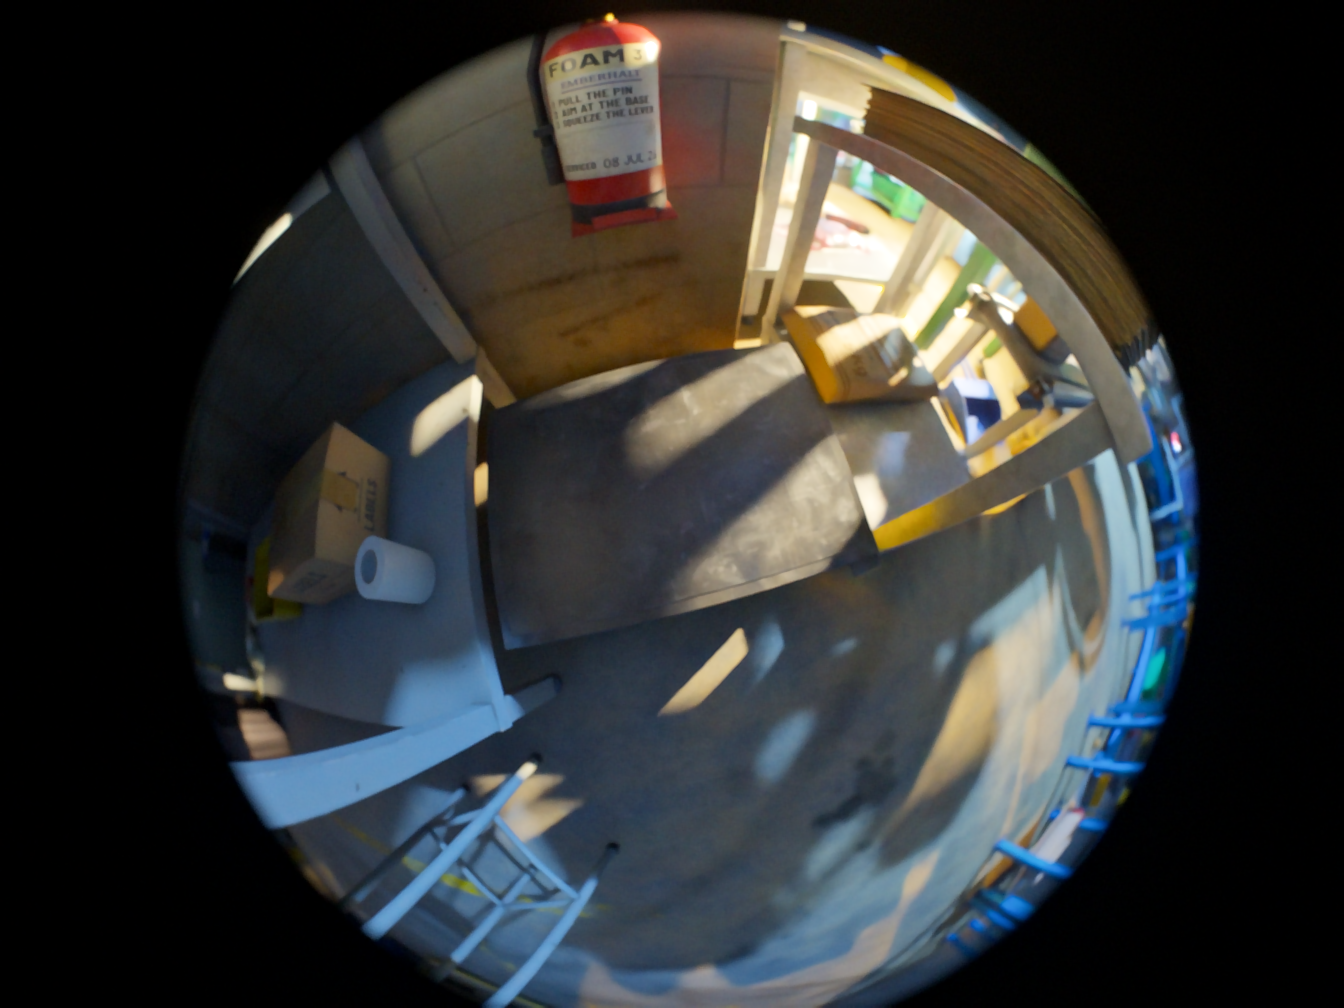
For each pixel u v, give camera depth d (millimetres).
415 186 129
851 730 541
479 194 213
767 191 378
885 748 524
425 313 320
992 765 469
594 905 405
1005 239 77
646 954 330
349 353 323
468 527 392
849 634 591
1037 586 600
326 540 238
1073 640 537
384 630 345
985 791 445
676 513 373
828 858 449
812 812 492
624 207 251
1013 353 338
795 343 553
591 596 351
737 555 362
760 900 416
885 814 474
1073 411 489
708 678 575
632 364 734
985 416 734
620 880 440
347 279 187
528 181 230
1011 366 835
